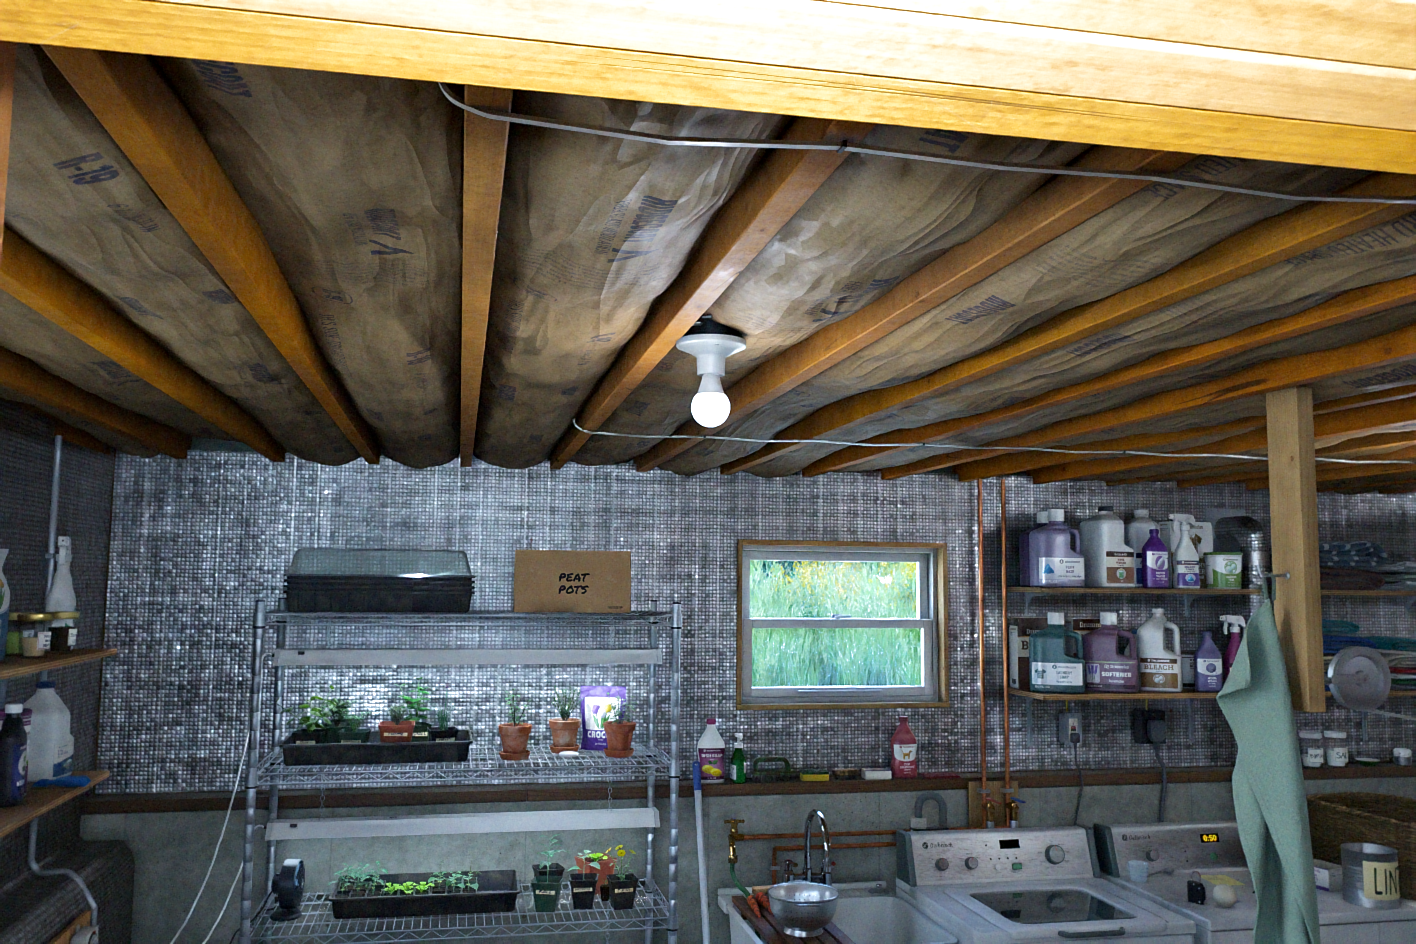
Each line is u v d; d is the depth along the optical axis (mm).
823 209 1263
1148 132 390
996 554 4400
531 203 1287
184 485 3834
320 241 1577
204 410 2716
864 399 2719
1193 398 2495
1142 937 3425
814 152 1058
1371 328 1862
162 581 3794
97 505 3642
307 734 3403
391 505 3963
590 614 3599
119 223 1376
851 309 1666
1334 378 2214
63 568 2954
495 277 1696
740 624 4166
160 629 3779
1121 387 2443
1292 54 330
